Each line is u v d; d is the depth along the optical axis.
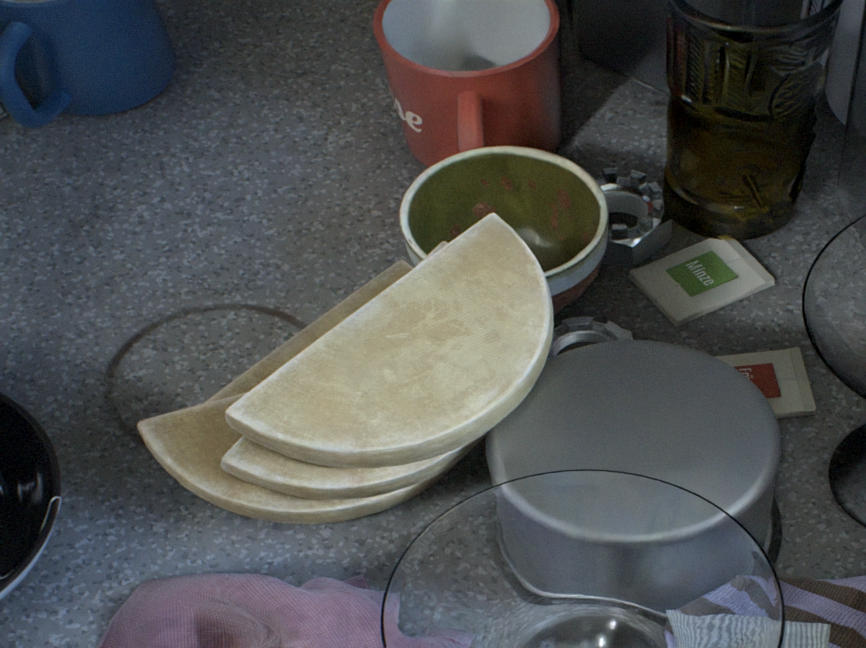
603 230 0.739
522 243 0.652
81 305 0.805
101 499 0.751
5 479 0.719
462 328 0.638
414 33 0.815
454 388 0.631
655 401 0.659
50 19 0.786
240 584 0.671
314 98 0.872
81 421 0.772
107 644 0.713
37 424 0.683
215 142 0.857
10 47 0.781
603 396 0.660
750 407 0.658
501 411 0.639
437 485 0.757
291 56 0.887
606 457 0.646
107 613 0.723
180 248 0.823
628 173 0.849
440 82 0.764
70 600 0.726
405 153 0.854
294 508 0.673
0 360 0.788
